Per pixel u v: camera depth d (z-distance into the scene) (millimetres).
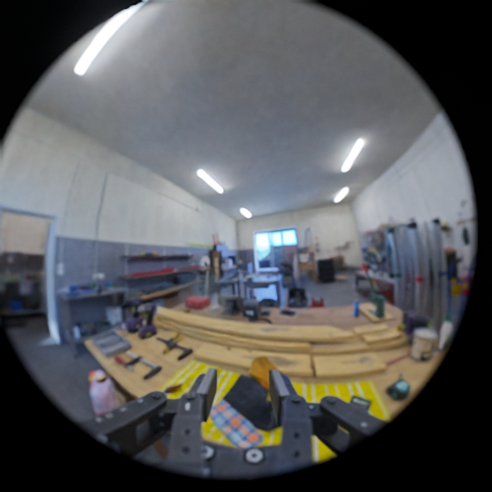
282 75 1330
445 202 1385
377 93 1205
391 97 1155
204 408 53
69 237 1589
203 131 2322
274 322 992
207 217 5845
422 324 295
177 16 574
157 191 3499
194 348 679
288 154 3067
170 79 1308
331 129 2196
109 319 1748
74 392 537
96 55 676
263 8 535
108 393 513
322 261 4655
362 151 2672
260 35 843
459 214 1025
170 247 3725
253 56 1104
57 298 1271
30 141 902
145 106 1622
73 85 869
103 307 1907
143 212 3044
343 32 582
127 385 353
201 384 66
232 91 1598
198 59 1109
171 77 1284
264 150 2939
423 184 1951
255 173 3886
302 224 7586
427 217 1989
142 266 2841
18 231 1525
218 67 1239
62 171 1472
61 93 865
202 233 5341
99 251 2037
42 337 1030
